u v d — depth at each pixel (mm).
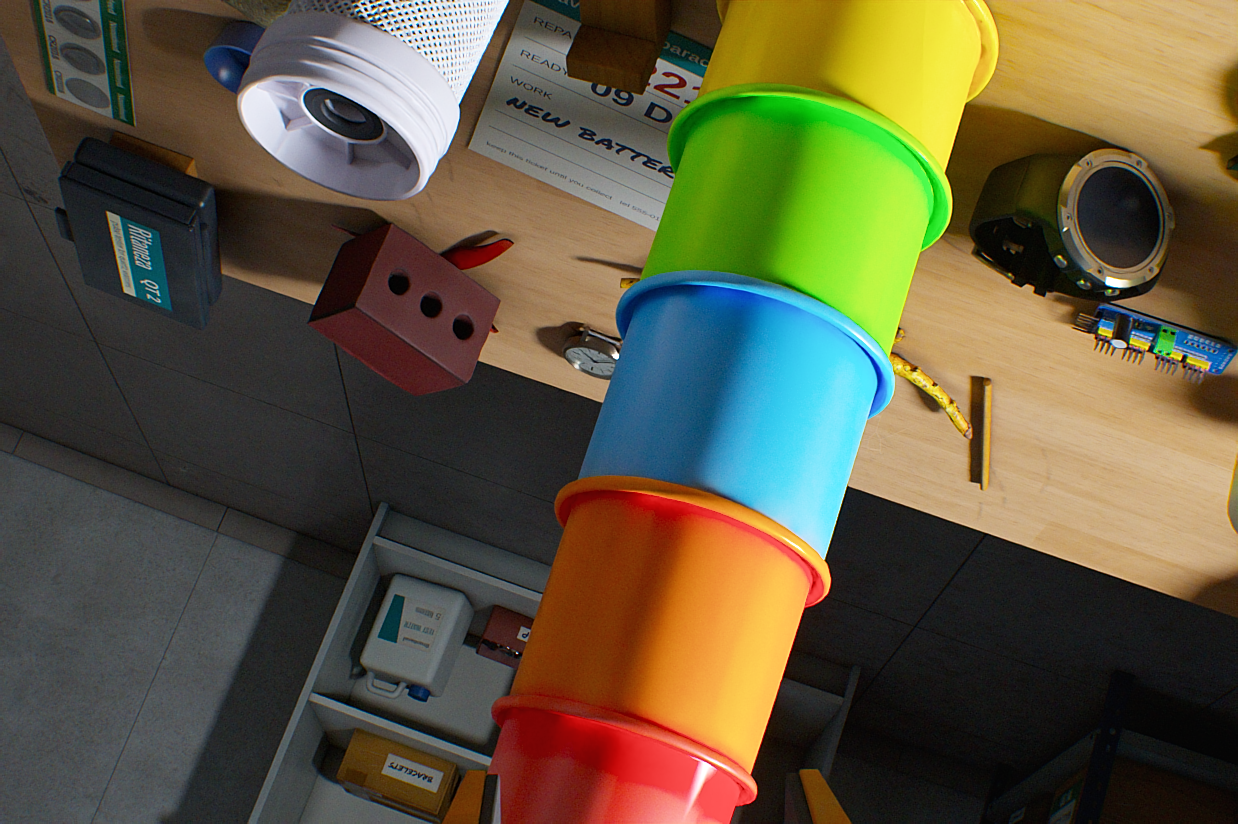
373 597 4014
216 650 4170
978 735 3923
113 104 847
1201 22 540
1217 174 607
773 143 529
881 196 530
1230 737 3389
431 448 3417
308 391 3365
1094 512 892
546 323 911
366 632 4071
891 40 546
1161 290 687
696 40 645
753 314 506
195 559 4258
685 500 480
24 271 3311
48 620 4168
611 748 459
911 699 3842
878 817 4108
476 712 4136
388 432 3418
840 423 511
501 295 899
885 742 4176
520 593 3766
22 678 4105
